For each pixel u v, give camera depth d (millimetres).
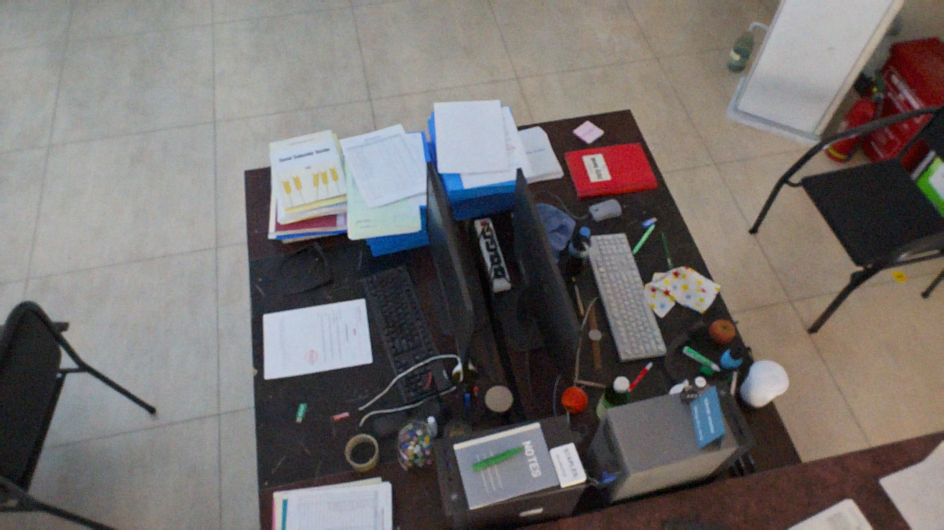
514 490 1390
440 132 2082
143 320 2838
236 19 3925
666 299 2038
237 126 3457
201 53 3761
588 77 3682
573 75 3690
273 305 2022
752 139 3440
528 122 3492
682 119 3513
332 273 2086
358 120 3489
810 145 3408
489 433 1462
